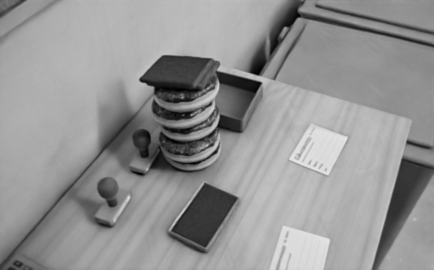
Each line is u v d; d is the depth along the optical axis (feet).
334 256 2.196
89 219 2.362
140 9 2.637
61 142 2.344
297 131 2.793
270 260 2.185
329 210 2.383
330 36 4.228
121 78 2.673
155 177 2.553
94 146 2.631
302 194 2.457
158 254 2.215
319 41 4.173
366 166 2.590
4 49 1.834
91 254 2.219
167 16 2.944
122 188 2.501
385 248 4.181
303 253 2.203
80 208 2.411
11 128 1.998
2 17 1.708
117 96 2.692
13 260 2.155
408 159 3.239
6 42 1.832
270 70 3.944
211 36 3.687
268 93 3.048
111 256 2.210
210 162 2.552
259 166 2.600
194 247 2.231
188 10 3.185
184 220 2.309
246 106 2.940
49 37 2.042
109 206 2.341
